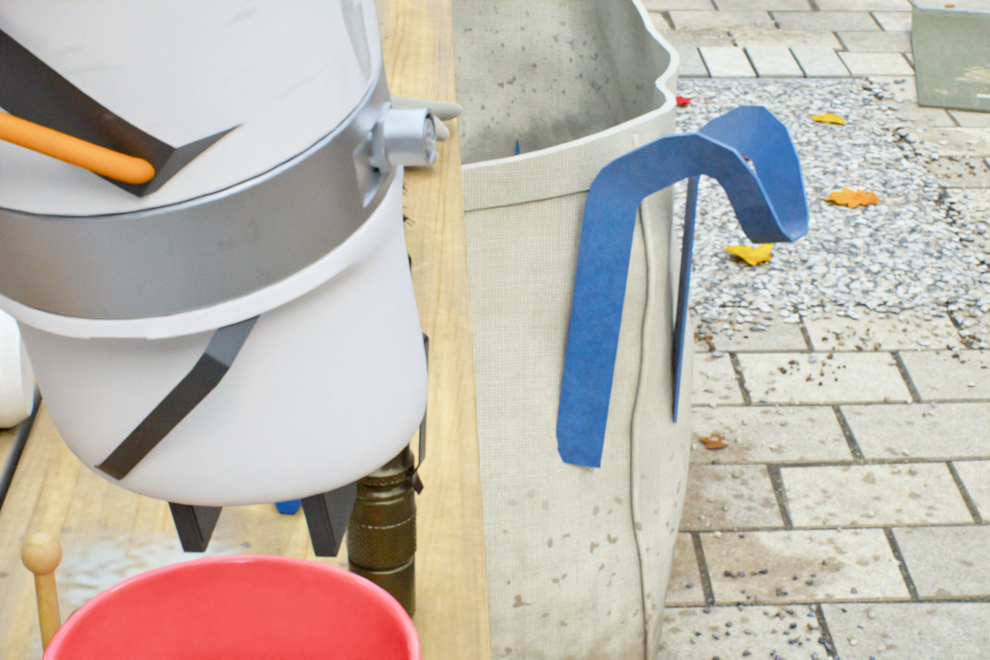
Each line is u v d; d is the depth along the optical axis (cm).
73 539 74.9
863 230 309.1
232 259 29.1
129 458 33.0
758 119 156.7
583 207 160.5
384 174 31.3
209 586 56.1
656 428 175.0
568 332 165.0
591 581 174.5
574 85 225.3
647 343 167.7
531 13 225.9
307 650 56.6
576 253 162.0
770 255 299.7
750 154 156.9
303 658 56.8
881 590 214.9
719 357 269.0
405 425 34.0
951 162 341.7
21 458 80.9
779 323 279.4
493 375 165.3
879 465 241.8
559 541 171.3
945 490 235.8
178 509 36.1
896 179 331.7
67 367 32.6
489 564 169.4
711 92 373.0
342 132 29.6
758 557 221.6
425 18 141.2
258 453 32.8
